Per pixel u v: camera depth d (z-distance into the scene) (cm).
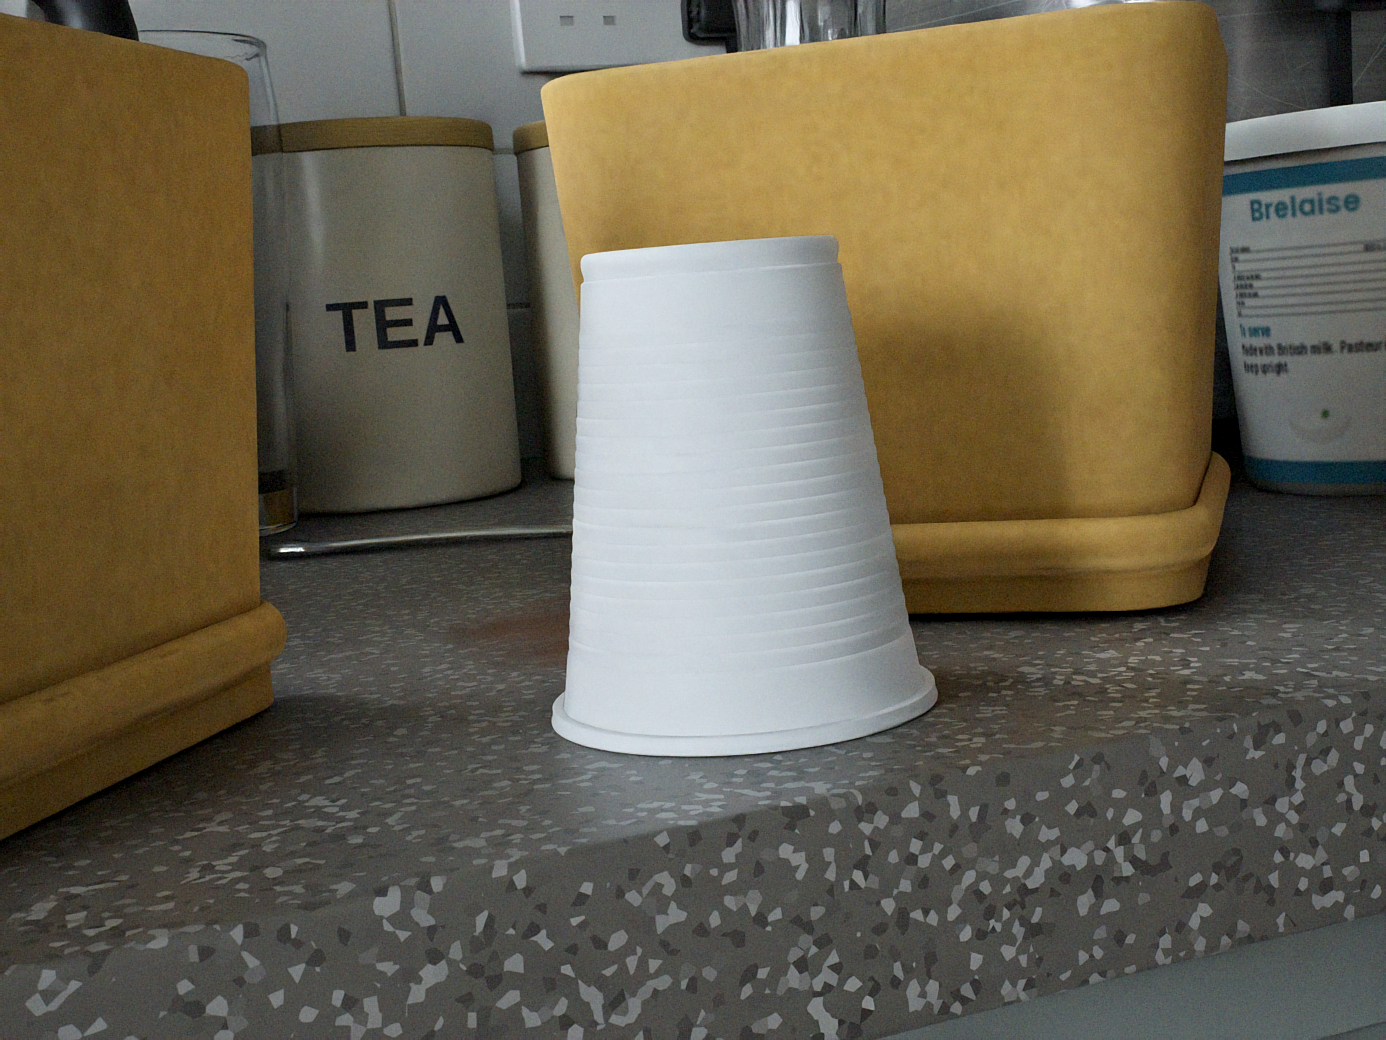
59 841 27.7
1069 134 36.4
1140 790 28.6
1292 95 63.1
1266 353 54.2
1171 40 36.2
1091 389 37.3
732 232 38.9
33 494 28.3
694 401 29.6
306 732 33.4
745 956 26.0
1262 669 32.6
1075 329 37.1
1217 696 30.8
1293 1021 35.3
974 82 36.8
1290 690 30.9
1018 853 27.8
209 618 33.3
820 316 30.4
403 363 68.8
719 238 39.0
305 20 83.3
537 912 24.7
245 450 34.4
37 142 28.2
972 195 37.2
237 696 34.1
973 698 31.9
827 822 26.4
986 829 27.5
